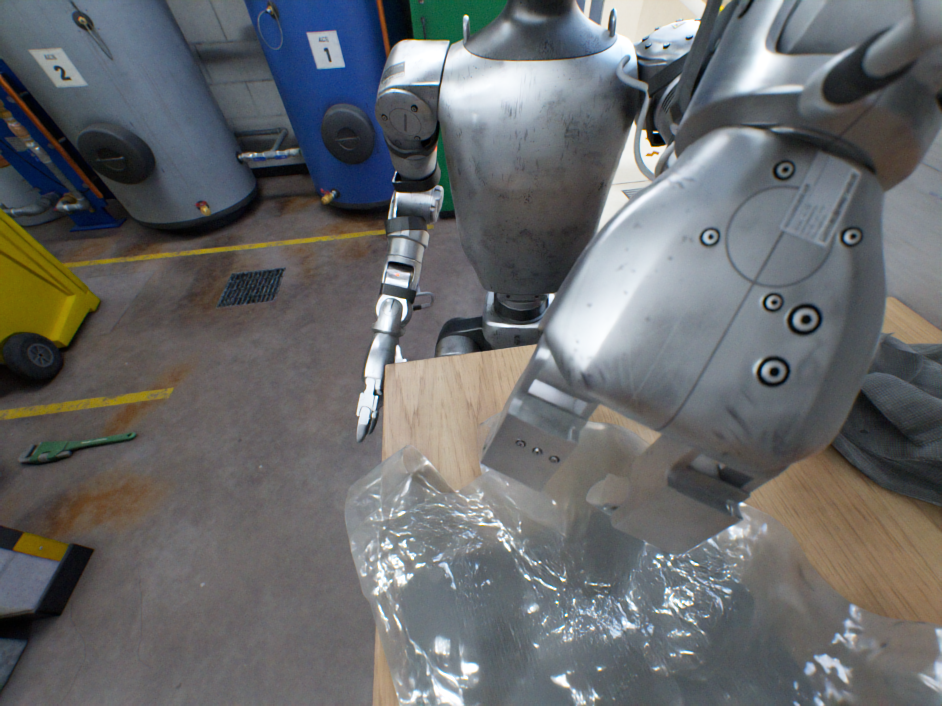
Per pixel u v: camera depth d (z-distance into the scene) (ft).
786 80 0.291
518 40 1.152
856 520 0.917
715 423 0.325
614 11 1.161
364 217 7.877
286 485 4.065
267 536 3.727
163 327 5.850
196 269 6.861
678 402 0.326
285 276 6.622
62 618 3.354
